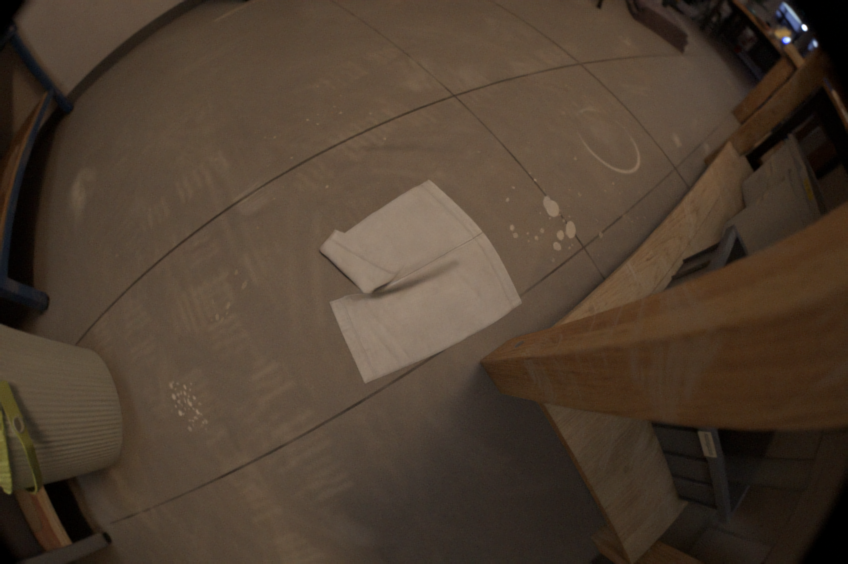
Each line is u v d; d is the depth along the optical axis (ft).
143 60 2.443
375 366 1.677
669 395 0.444
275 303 1.741
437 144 2.046
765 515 0.441
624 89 2.445
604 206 2.007
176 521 1.320
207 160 1.970
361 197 1.921
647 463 1.090
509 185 1.992
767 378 0.206
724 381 0.298
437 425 1.620
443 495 1.519
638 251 1.355
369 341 1.708
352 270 1.767
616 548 1.146
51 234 1.769
